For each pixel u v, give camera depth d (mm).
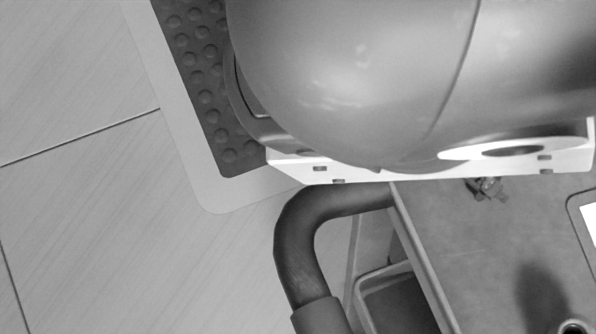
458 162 504
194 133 1766
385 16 357
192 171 1749
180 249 1712
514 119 379
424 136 380
